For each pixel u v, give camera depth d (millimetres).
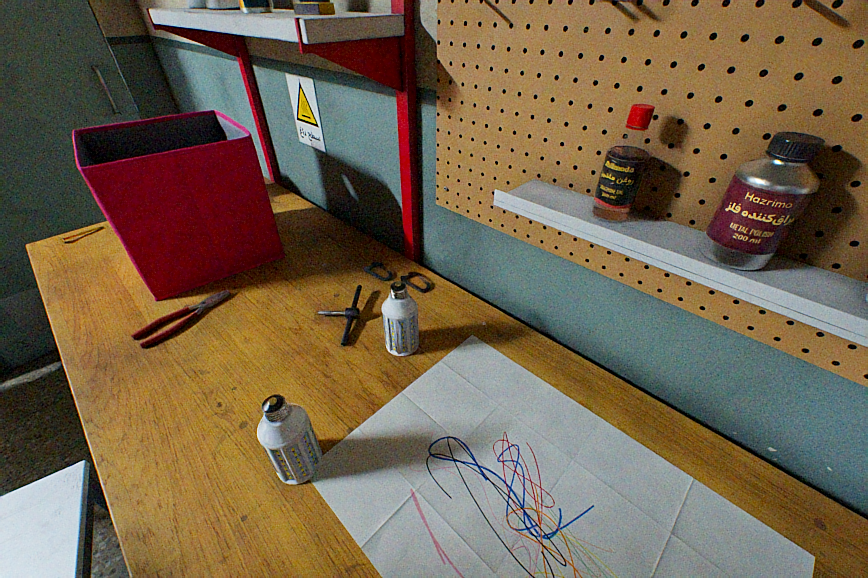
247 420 550
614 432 532
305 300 765
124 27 1486
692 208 427
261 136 1158
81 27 1406
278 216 1055
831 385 428
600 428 537
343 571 406
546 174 537
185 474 488
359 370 622
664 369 567
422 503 459
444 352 653
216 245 783
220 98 1309
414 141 715
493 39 503
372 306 750
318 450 496
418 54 628
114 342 675
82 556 561
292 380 607
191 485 477
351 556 416
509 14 474
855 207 337
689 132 398
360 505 458
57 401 1568
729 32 344
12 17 1285
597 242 422
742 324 444
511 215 614
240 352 655
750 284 336
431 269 876
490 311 737
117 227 660
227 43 998
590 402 572
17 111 1382
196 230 744
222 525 441
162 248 720
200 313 735
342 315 729
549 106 490
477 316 725
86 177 601
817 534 432
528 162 549
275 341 675
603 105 445
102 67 1491
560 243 572
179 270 760
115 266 864
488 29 502
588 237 427
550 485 475
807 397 450
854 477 453
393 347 640
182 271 765
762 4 322
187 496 467
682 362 542
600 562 411
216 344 670
